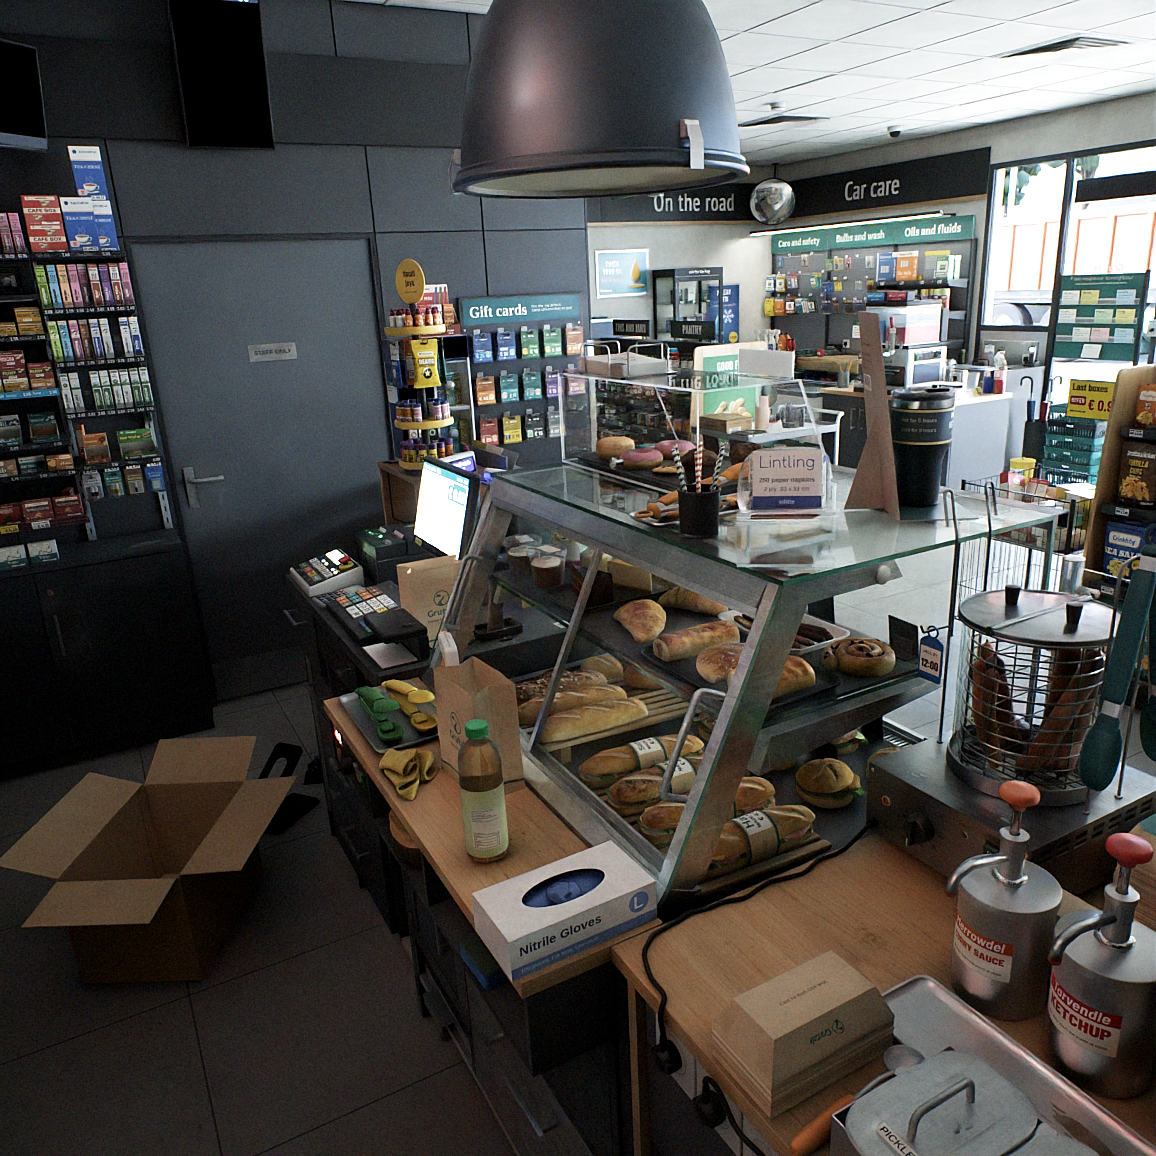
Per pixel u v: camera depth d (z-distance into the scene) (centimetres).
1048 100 686.6
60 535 374.1
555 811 151.2
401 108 394.7
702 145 123.4
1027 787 101.5
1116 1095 94.8
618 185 156.1
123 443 364.3
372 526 439.3
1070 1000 94.9
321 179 388.2
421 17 391.3
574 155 121.2
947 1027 104.5
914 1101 87.3
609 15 119.3
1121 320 717.4
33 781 363.5
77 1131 208.0
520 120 123.4
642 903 123.3
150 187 358.9
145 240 362.8
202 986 250.2
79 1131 207.9
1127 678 112.4
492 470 296.7
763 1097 95.0
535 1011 117.2
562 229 447.7
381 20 384.0
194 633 380.6
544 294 448.6
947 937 119.1
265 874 297.6
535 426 457.7
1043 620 123.9
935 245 858.1
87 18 336.0
